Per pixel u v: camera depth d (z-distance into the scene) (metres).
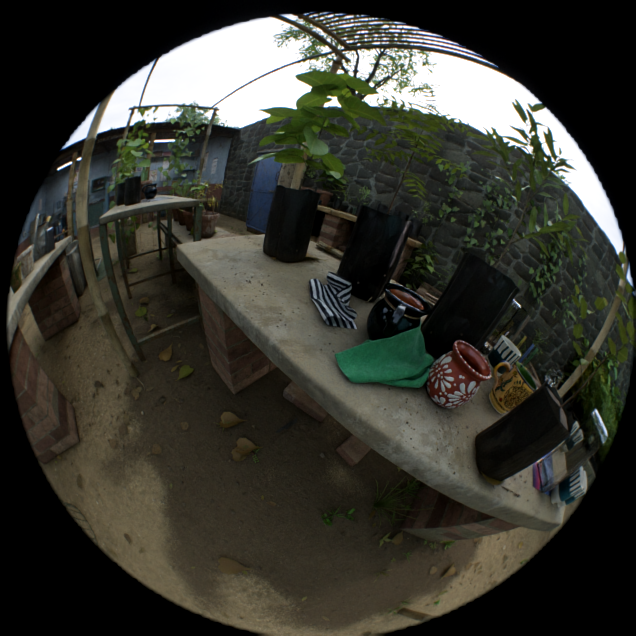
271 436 0.693
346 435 0.778
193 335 0.977
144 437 0.463
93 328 0.664
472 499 0.138
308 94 0.266
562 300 0.882
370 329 0.312
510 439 0.130
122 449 0.363
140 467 0.360
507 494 0.111
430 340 0.344
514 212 1.064
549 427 0.080
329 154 0.396
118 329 0.771
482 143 0.874
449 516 0.295
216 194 4.152
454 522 0.254
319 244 0.746
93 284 0.318
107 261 0.373
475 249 1.564
